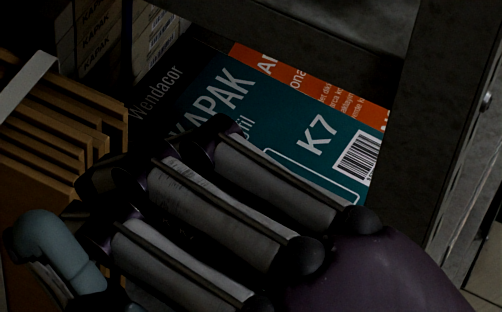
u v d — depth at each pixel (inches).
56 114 21.65
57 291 13.04
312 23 21.02
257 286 31.30
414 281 13.07
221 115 14.65
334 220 13.42
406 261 13.16
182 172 13.93
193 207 13.66
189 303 13.07
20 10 29.46
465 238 52.51
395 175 22.52
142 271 13.38
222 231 13.45
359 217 13.34
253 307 12.68
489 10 18.73
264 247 13.11
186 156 14.64
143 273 13.39
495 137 37.45
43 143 21.11
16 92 21.37
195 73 30.93
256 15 21.55
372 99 21.63
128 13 33.32
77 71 31.87
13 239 12.90
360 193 29.03
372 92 21.50
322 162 29.52
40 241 12.81
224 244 13.49
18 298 24.44
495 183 54.55
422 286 13.09
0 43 31.02
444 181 21.99
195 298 12.99
